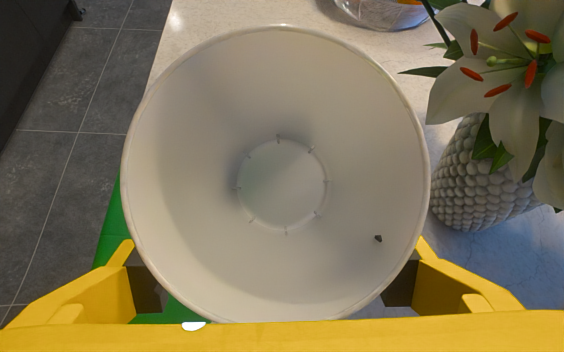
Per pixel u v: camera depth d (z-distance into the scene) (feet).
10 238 4.449
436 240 1.698
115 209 1.618
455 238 1.712
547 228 1.790
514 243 1.726
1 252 4.350
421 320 0.223
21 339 0.206
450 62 2.422
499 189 1.285
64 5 6.195
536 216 1.823
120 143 5.376
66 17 6.528
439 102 0.861
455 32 0.811
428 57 2.426
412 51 2.443
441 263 0.325
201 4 2.504
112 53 6.391
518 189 1.246
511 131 0.738
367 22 2.511
